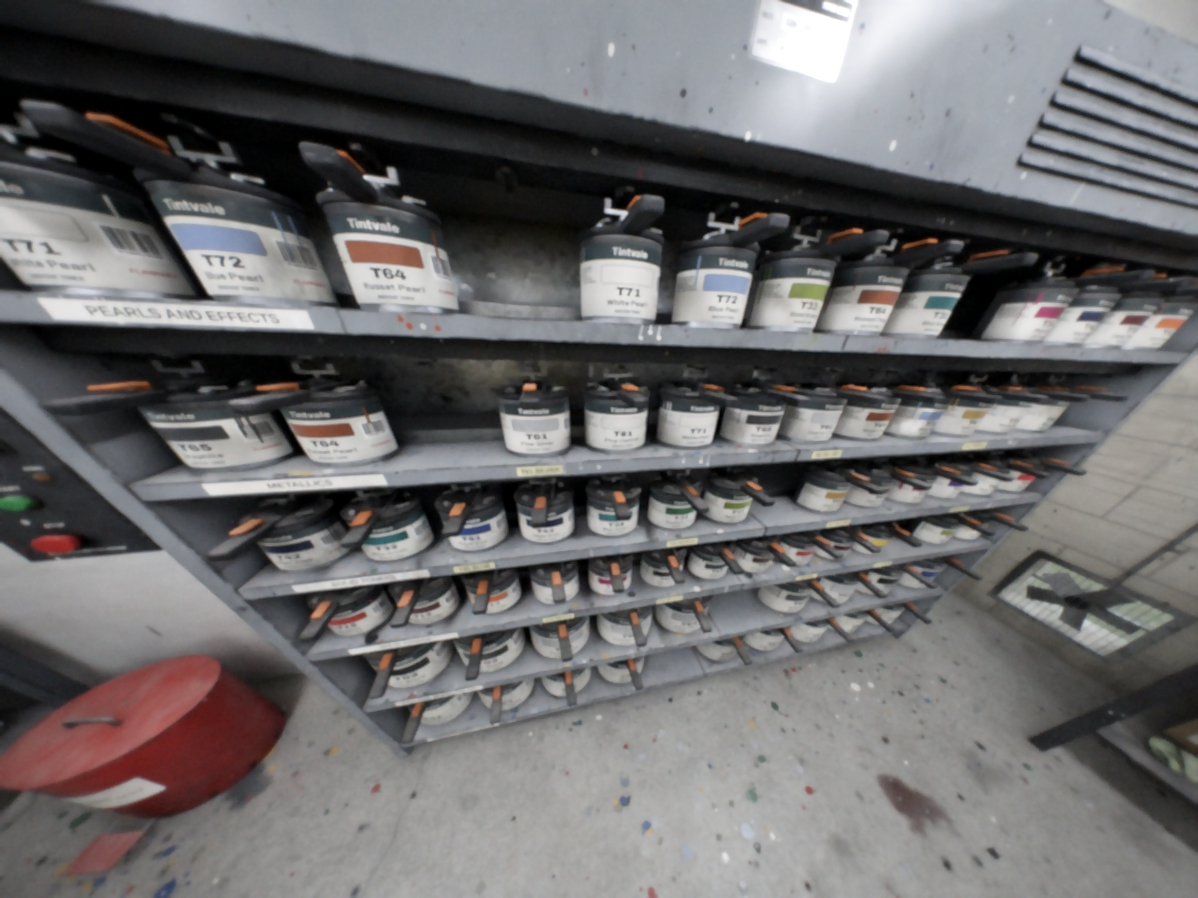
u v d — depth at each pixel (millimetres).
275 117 292
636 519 707
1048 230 531
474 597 707
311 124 298
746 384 638
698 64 302
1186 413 1077
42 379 335
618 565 746
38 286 308
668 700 1173
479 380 761
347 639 668
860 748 1056
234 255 322
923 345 549
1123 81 391
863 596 1200
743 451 601
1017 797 955
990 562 1605
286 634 596
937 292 536
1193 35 706
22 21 236
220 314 324
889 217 462
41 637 890
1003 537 1085
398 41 257
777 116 336
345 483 453
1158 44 378
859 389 564
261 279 339
